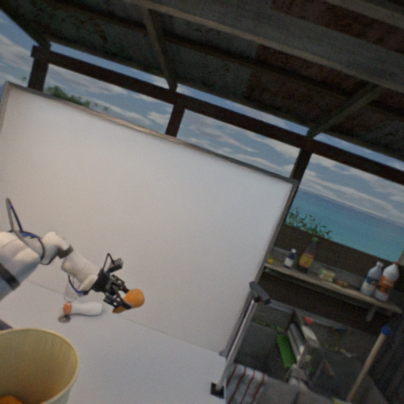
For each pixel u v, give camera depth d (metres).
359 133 1.826
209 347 1.401
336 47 0.895
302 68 1.349
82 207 1.349
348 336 2.077
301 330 1.829
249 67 1.443
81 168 1.320
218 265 1.332
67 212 1.360
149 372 1.139
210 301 1.363
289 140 1.941
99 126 1.283
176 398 1.061
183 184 1.289
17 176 1.355
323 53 0.901
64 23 1.744
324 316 2.070
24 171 1.348
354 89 1.381
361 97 1.239
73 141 1.304
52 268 1.412
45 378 0.803
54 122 1.299
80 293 0.865
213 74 1.770
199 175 1.276
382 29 0.946
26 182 1.356
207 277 1.345
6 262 0.536
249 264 1.318
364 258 1.980
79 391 0.954
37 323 1.184
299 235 1.998
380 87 1.104
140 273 1.373
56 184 1.343
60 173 1.333
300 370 1.627
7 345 0.740
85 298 1.421
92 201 1.340
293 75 1.402
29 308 1.252
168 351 1.294
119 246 1.362
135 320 1.414
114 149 1.293
